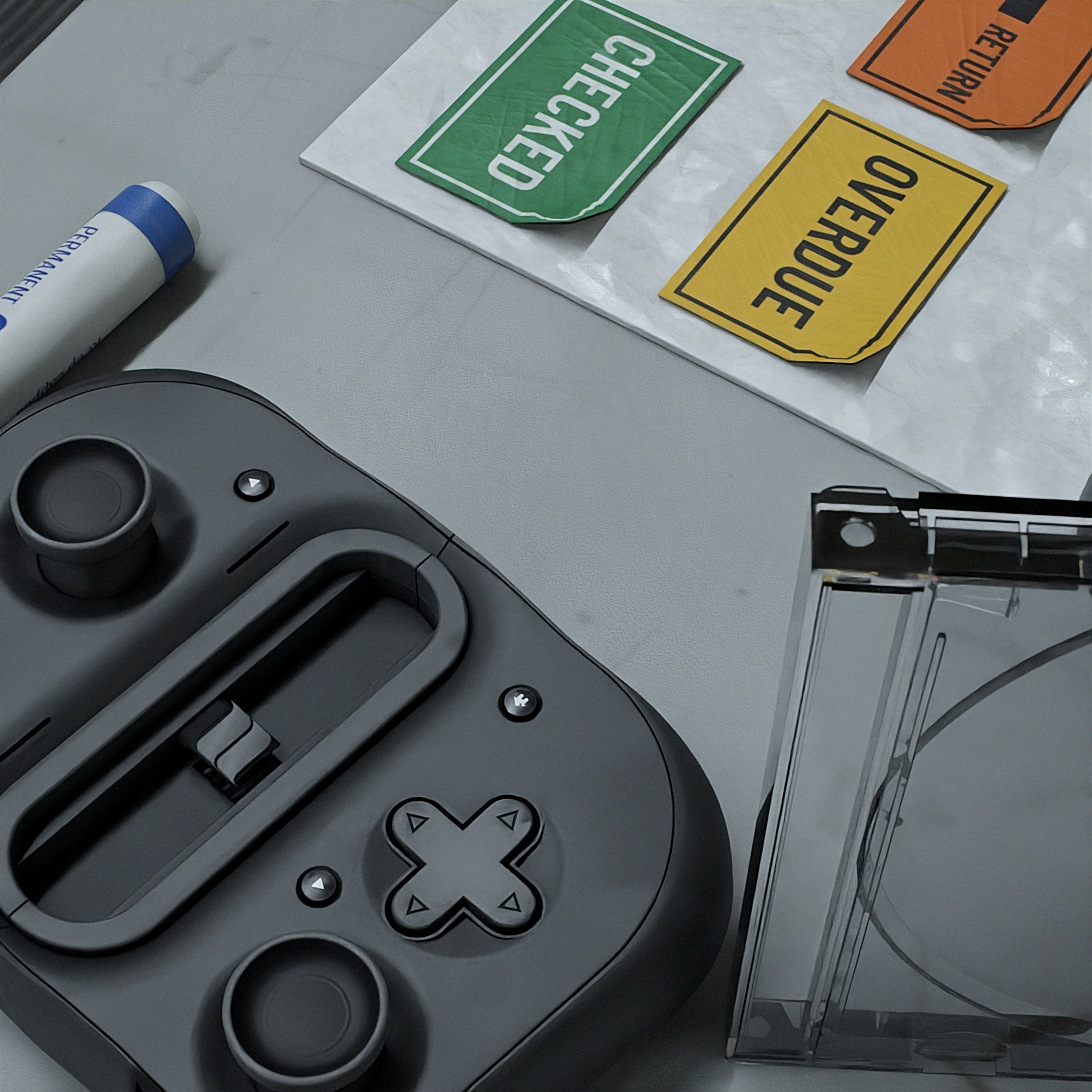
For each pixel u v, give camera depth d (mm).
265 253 414
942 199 417
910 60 439
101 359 400
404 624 344
